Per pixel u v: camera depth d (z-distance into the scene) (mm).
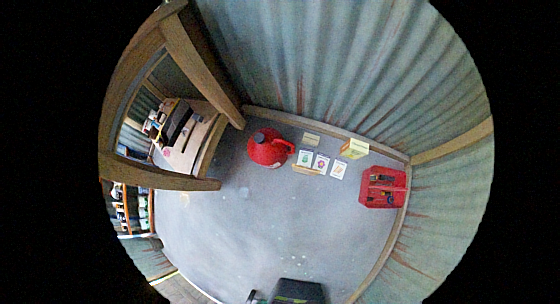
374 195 623
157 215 501
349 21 149
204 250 483
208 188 532
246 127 779
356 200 623
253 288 391
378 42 174
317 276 454
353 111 513
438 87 141
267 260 507
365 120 547
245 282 411
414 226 362
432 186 346
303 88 502
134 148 390
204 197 628
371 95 385
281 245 548
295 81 458
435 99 183
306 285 386
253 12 162
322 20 174
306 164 698
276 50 318
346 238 549
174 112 536
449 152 235
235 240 546
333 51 271
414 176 559
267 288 403
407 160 616
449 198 171
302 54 325
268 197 642
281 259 512
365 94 385
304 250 535
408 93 260
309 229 581
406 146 556
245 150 729
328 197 637
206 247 497
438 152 330
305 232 575
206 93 381
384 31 129
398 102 326
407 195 539
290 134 756
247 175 681
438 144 335
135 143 403
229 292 323
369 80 316
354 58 266
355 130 674
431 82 151
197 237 516
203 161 489
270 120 790
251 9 148
